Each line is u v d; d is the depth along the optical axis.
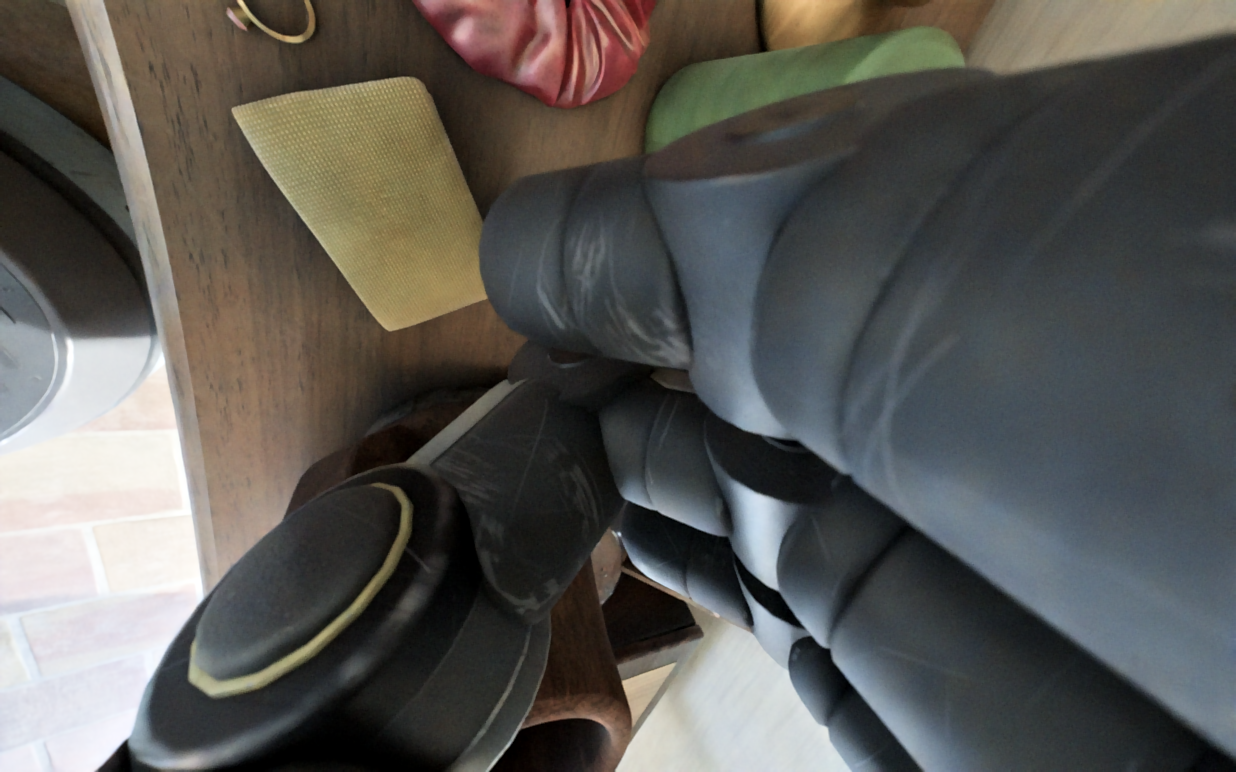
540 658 0.053
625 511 0.081
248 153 0.158
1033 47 0.263
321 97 0.145
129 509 0.977
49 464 0.878
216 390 0.195
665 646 0.380
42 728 1.187
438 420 0.201
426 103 0.156
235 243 0.170
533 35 0.161
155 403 0.886
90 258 0.566
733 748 0.426
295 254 0.179
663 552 0.072
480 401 0.062
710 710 0.457
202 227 0.164
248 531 0.238
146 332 0.641
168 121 0.148
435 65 0.166
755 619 0.065
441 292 0.192
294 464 0.228
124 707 1.255
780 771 0.378
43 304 0.536
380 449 0.159
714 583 0.067
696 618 0.487
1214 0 0.214
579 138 0.201
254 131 0.144
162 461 0.950
